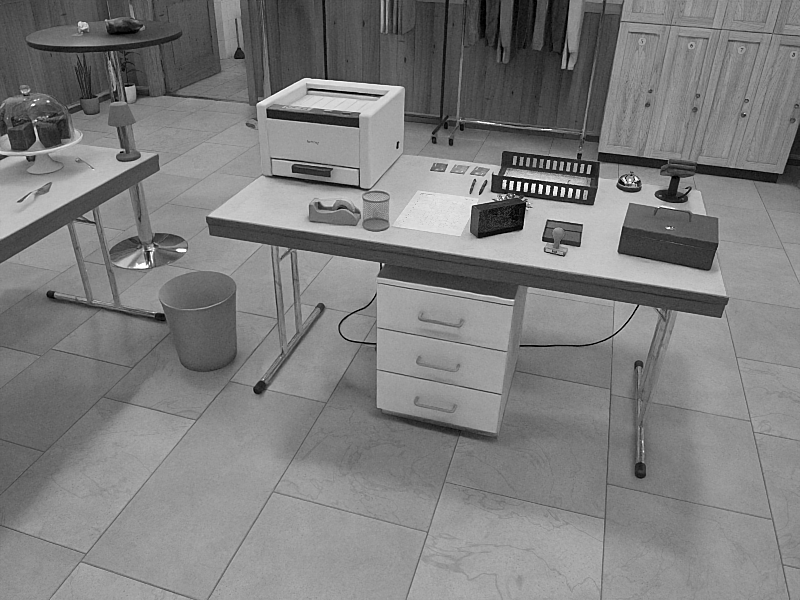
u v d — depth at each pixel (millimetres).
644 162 4577
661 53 4155
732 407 2403
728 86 4140
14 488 2015
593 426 2308
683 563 1826
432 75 5164
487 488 2057
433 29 4986
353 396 2427
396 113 2313
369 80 5335
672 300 1695
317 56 5361
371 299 3012
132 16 2821
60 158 2423
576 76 4850
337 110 2122
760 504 2010
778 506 2004
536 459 2167
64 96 5391
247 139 4952
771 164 4289
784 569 1809
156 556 1820
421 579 1776
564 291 1775
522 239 1898
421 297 1968
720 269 1766
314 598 1721
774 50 3955
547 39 4783
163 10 5770
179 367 2556
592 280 1731
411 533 1906
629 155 4584
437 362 2074
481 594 1739
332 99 2356
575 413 2365
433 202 2114
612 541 1890
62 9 5200
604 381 2526
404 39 5085
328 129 2108
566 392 2466
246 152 4701
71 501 1978
